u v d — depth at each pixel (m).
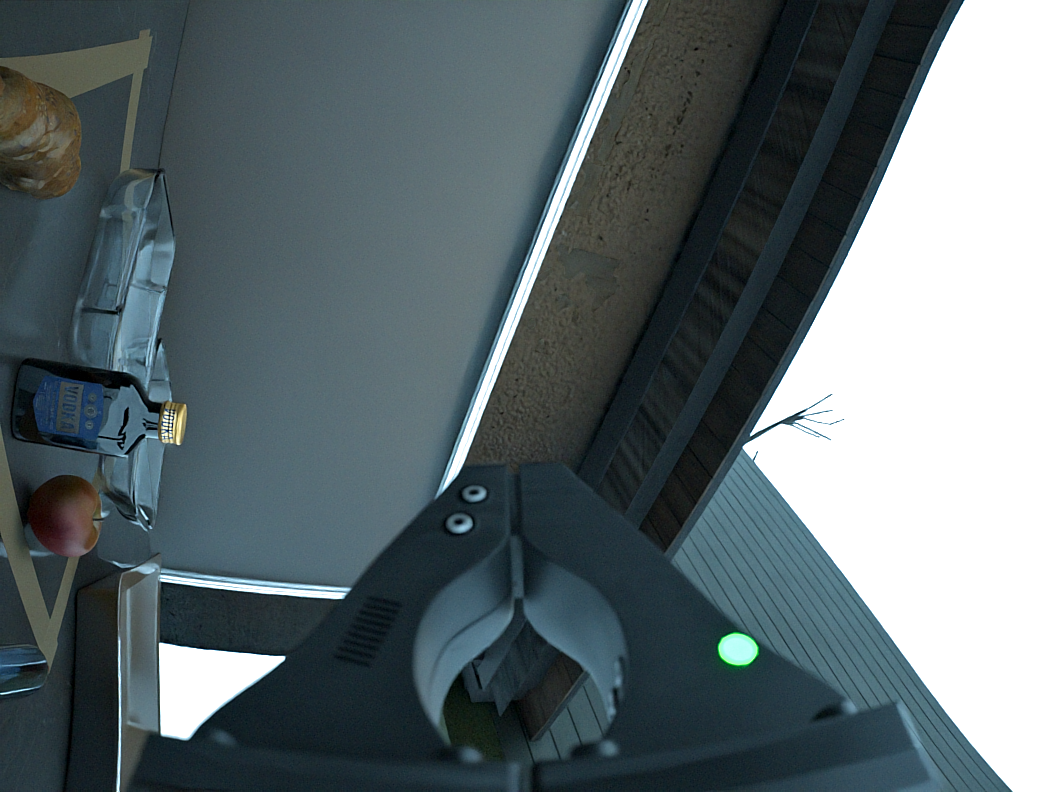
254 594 1.627
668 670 0.073
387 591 0.087
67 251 0.422
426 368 0.985
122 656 0.728
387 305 0.903
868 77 1.107
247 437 0.969
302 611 1.718
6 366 0.334
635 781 0.052
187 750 0.052
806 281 1.268
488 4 0.686
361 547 1.186
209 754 0.052
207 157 0.703
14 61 0.271
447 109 0.758
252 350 0.883
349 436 1.023
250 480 1.021
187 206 0.731
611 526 0.099
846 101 1.145
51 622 0.450
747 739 0.054
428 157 0.790
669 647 0.077
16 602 0.372
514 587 0.107
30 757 0.407
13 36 0.267
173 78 0.627
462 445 1.072
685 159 1.258
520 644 1.842
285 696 0.070
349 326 0.906
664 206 1.309
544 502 0.106
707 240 1.292
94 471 0.607
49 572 0.448
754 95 1.177
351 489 1.092
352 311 0.893
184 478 0.981
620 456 1.506
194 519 1.038
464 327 0.960
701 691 0.070
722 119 1.222
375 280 0.875
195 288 0.801
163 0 0.487
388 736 0.065
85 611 0.529
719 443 1.469
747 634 0.077
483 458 1.566
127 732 0.714
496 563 0.096
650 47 1.099
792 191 1.241
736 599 3.190
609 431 1.557
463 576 0.091
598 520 0.101
